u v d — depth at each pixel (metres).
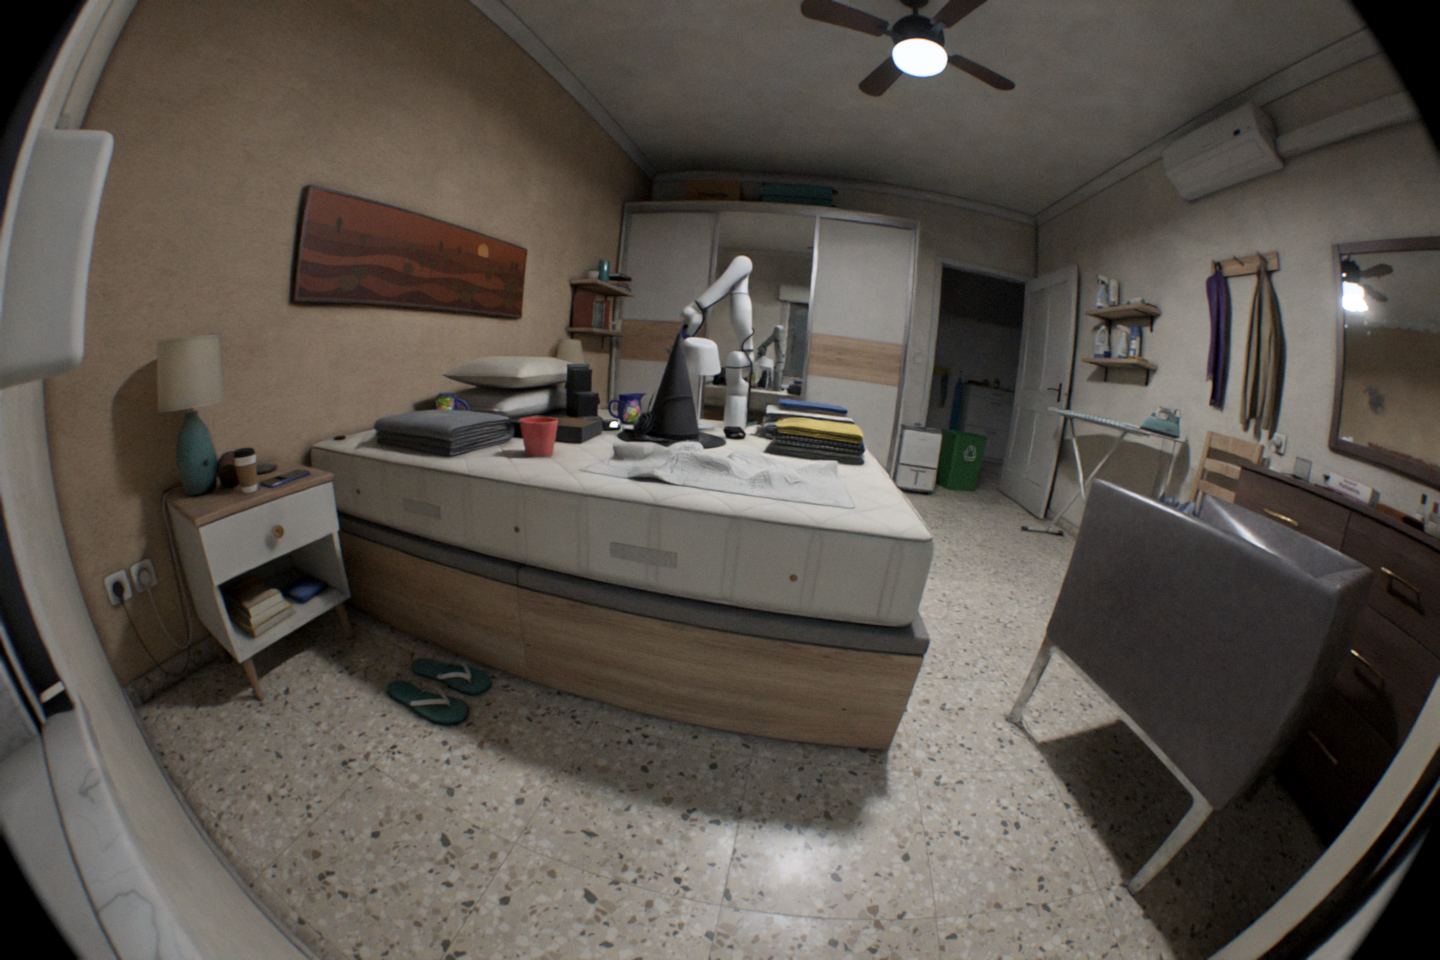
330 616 1.157
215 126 0.455
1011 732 0.970
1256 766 0.259
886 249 3.110
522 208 2.120
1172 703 0.497
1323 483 0.589
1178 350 1.594
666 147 3.180
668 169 3.664
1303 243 0.551
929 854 0.648
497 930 0.444
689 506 0.929
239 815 0.400
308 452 1.171
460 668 1.083
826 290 3.283
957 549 2.331
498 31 1.384
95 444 0.371
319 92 0.747
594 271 2.844
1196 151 0.958
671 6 1.421
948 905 0.521
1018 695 1.012
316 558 1.052
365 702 0.869
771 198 3.231
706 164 3.510
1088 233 2.396
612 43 1.727
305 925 0.283
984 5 1.010
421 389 1.714
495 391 1.748
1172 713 0.489
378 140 1.091
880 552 0.858
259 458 0.966
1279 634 0.296
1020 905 0.475
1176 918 0.264
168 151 0.344
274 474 0.893
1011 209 3.174
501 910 0.484
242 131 0.555
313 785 0.575
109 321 0.356
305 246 0.954
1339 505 0.419
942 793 0.804
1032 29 1.029
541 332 2.609
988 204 3.223
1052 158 2.088
